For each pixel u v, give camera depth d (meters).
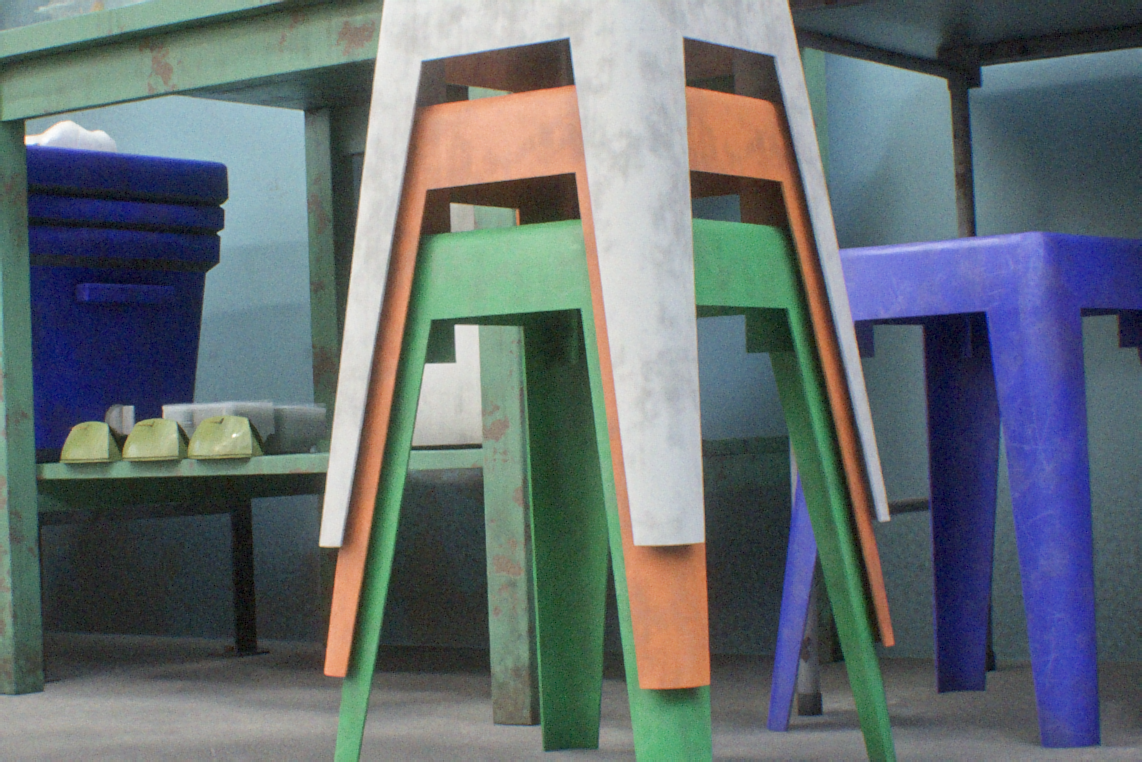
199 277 3.335
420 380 1.937
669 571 1.767
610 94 1.823
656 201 1.804
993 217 2.851
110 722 2.571
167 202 3.270
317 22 2.593
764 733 2.271
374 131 1.968
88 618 3.809
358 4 2.557
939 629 2.520
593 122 1.830
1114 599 2.754
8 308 2.904
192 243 3.307
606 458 1.817
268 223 3.571
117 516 3.160
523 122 1.887
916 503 2.588
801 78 2.011
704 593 1.782
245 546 3.348
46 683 3.022
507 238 1.899
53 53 2.844
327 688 2.853
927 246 2.222
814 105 2.935
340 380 1.967
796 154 1.985
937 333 2.480
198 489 3.170
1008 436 2.135
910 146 2.920
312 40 2.597
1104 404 2.763
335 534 1.945
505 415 2.427
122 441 3.225
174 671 3.133
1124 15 2.559
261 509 3.579
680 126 1.839
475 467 2.518
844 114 2.977
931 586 2.902
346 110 3.406
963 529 2.518
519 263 1.889
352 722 1.942
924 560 2.908
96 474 2.868
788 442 2.892
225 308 3.625
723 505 3.086
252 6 2.602
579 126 1.853
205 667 3.175
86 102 2.815
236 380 3.611
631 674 1.781
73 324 3.148
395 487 1.941
